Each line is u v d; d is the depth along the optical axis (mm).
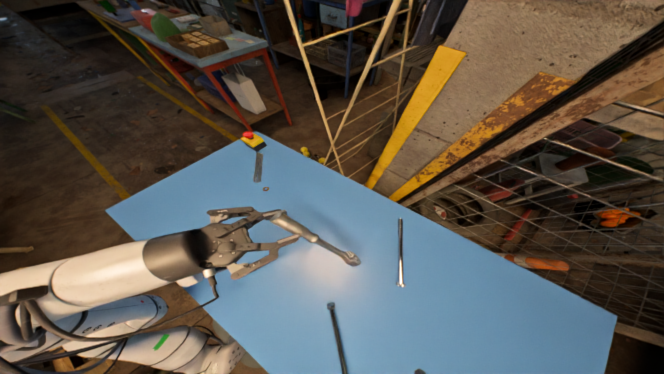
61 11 2469
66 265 119
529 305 410
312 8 1946
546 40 172
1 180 1451
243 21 2131
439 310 405
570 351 369
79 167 1518
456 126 298
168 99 2002
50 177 1466
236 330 386
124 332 273
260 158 629
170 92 2070
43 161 1551
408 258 461
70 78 2220
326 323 393
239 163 619
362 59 1801
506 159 867
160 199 548
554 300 415
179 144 1654
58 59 2461
